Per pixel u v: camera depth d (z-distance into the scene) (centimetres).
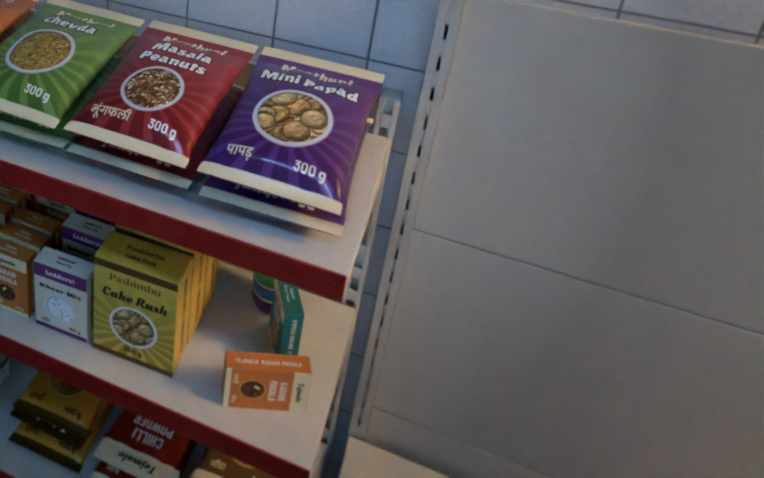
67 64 109.5
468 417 128.5
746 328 102.9
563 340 115.5
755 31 92.0
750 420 107.4
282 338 113.1
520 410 123.4
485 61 105.0
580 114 102.0
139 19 122.8
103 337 117.5
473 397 126.5
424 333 126.1
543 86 102.8
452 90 108.6
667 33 93.9
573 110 102.2
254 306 127.9
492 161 109.9
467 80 107.1
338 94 101.7
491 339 120.9
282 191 90.8
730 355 105.2
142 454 132.3
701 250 101.7
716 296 103.1
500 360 121.6
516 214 111.3
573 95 101.5
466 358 124.3
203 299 125.1
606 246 107.2
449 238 117.5
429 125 110.4
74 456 136.1
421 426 133.7
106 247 113.2
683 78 95.0
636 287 107.5
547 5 101.2
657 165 100.1
